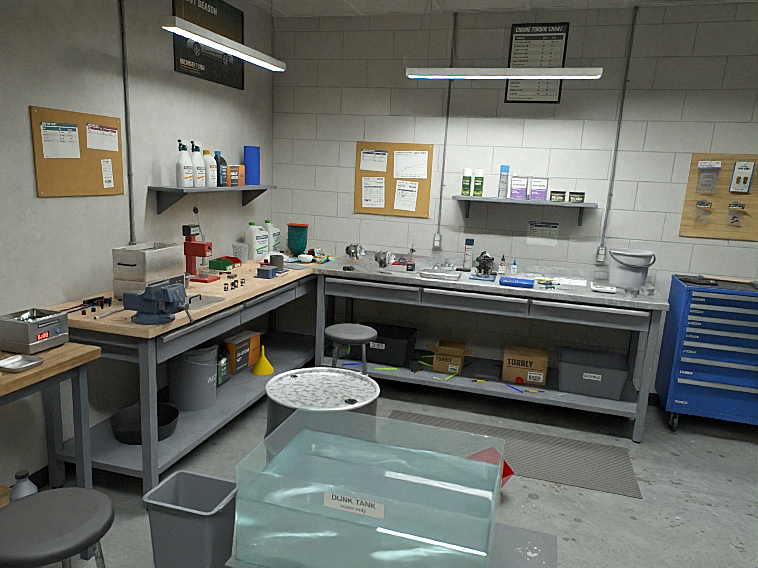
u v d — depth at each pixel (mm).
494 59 4237
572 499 3055
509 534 1816
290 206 4915
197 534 2102
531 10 4101
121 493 2906
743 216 3965
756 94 3828
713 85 3885
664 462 3514
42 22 2650
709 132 3940
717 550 2713
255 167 4314
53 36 2711
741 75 3832
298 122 4755
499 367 4432
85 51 2894
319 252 4496
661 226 4128
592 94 4097
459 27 4265
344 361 4385
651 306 3536
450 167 4470
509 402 4289
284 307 5112
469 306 3888
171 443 3009
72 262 2950
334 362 3666
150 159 3426
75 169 2891
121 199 3232
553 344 4498
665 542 2745
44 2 2651
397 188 4607
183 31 2969
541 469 3335
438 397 4311
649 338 3602
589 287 3921
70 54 2810
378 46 4457
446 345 4410
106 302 2953
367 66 4509
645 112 4025
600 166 4168
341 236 4833
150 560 2441
